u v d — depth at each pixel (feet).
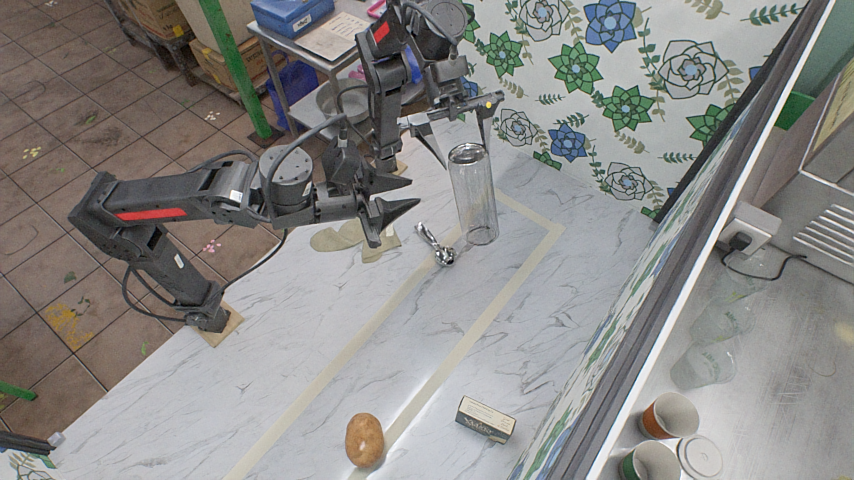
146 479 2.786
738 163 1.487
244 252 6.827
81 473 2.802
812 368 3.228
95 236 2.119
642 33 2.909
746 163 1.487
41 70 9.216
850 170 3.053
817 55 5.622
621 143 3.583
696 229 1.355
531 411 3.022
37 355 5.926
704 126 3.074
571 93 3.552
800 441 2.959
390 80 2.982
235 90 8.373
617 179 3.857
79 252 6.809
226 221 1.898
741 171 1.465
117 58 9.452
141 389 3.087
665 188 3.616
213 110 8.578
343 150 1.755
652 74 3.051
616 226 3.869
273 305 3.440
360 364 3.192
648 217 3.924
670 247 2.068
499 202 4.007
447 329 3.341
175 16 8.045
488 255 3.700
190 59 9.450
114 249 2.213
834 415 3.051
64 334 6.089
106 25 10.117
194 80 8.923
